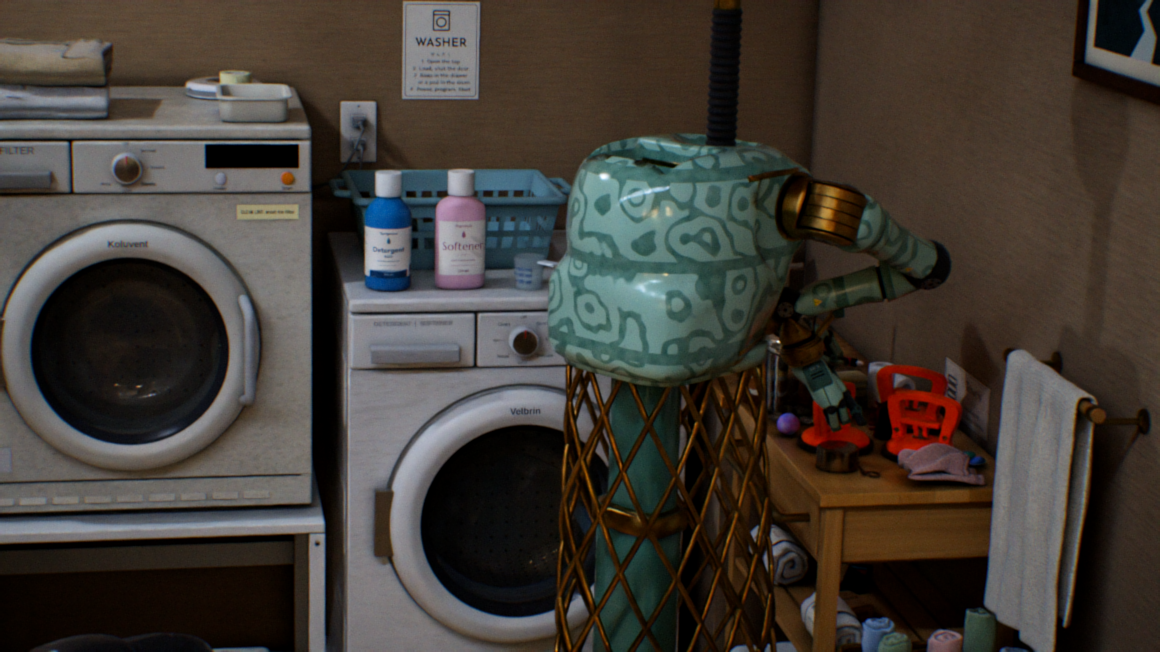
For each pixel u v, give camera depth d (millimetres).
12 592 4246
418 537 3680
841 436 3337
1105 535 2964
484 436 3669
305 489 3788
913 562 3752
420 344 3632
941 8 3570
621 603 3010
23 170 3555
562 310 2915
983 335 3405
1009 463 3092
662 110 4245
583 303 2878
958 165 3503
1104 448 2963
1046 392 2936
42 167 3560
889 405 3344
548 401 3664
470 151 4195
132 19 4016
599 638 3054
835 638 3205
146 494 3738
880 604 3501
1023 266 3238
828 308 3090
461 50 4141
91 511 3772
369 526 3703
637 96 4229
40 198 3577
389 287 3657
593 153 2914
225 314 3639
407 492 3652
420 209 3789
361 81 4123
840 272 4142
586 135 4230
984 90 3384
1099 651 2990
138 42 4028
